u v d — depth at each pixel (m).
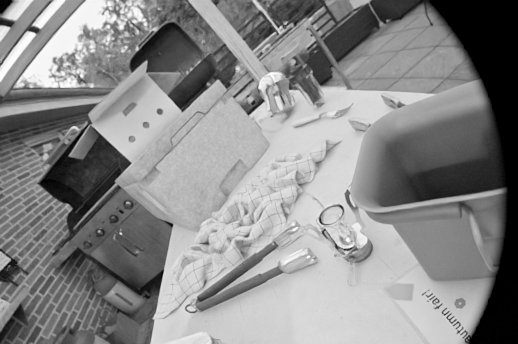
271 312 0.347
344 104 0.649
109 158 2.505
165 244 2.157
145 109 0.952
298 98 0.982
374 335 0.231
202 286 0.504
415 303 0.222
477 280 0.189
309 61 3.104
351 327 0.254
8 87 1.992
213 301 0.425
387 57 2.435
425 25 2.287
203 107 0.715
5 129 2.652
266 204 0.482
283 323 0.320
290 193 0.482
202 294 0.454
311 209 0.446
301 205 0.475
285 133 0.808
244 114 0.781
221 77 1.924
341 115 0.609
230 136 0.756
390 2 2.837
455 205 0.134
